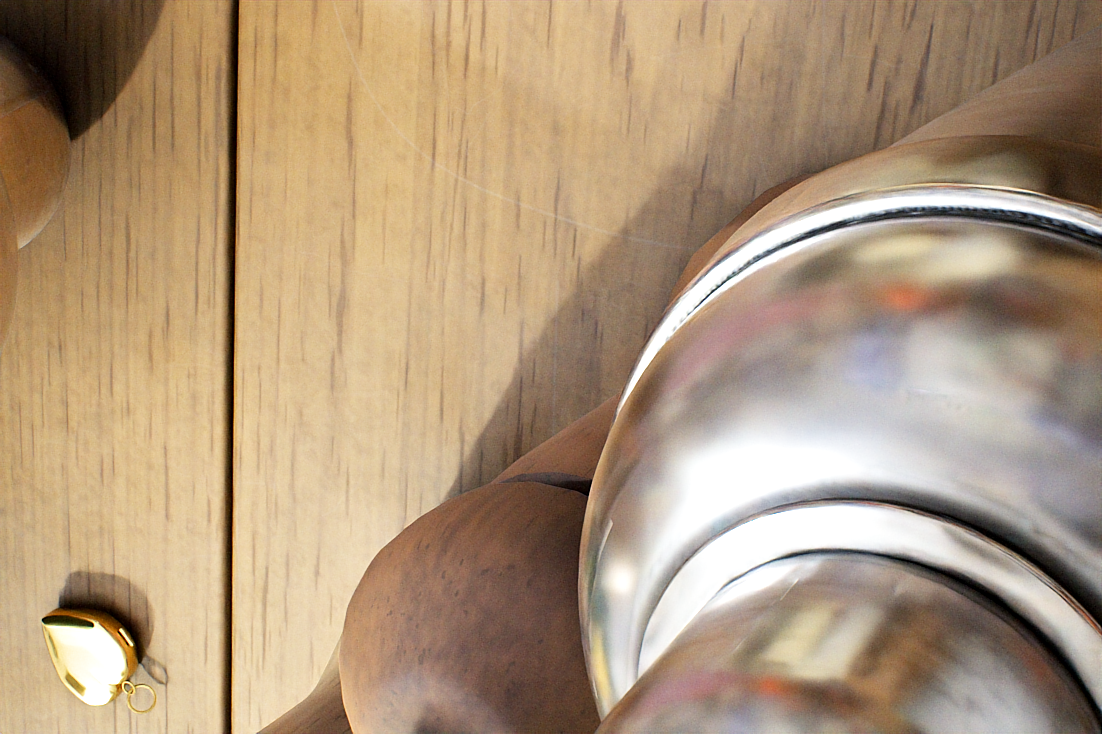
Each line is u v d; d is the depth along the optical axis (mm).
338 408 500
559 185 456
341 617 522
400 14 457
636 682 240
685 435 258
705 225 445
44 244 520
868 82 419
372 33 461
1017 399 240
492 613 324
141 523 539
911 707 223
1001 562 237
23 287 528
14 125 476
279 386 505
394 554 337
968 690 228
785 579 242
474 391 483
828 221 267
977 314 245
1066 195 255
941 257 252
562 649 322
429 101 461
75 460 541
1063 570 237
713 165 439
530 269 466
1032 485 238
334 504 511
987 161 263
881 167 270
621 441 269
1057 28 400
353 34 463
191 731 558
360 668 334
